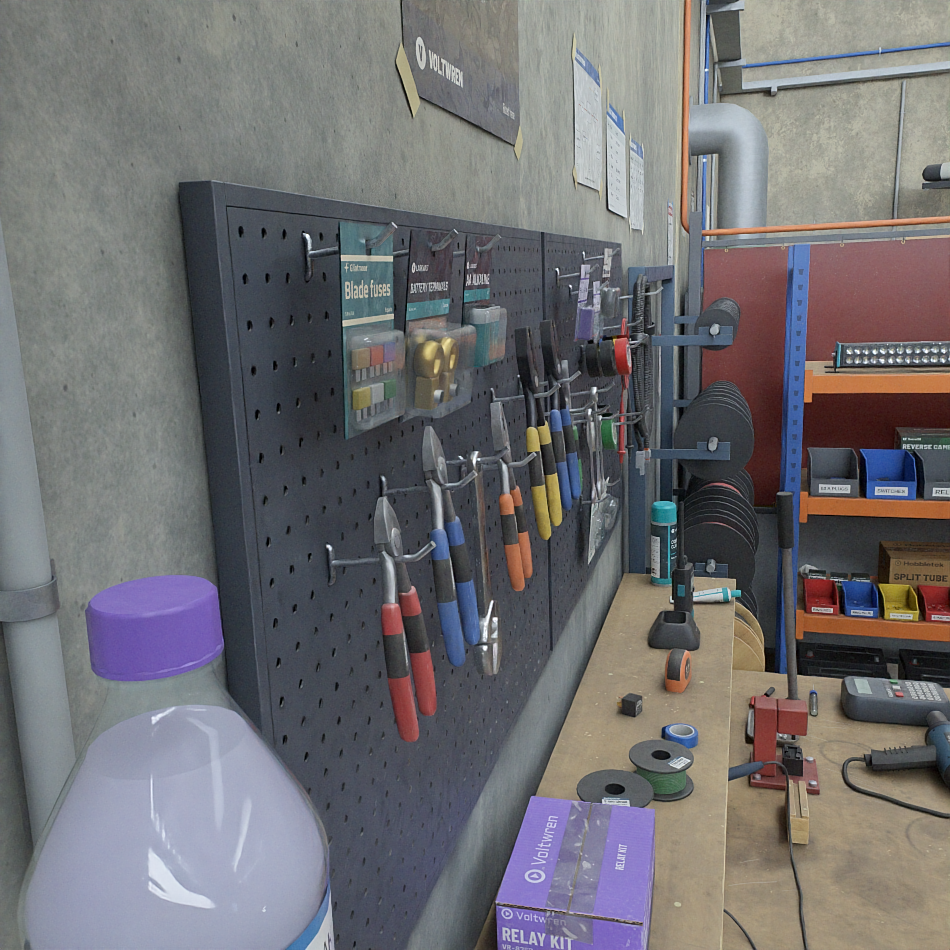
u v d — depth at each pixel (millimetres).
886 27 7339
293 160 608
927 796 1687
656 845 1187
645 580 2181
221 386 501
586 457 1622
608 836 1058
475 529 791
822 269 3765
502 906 956
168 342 481
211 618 257
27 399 389
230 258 496
